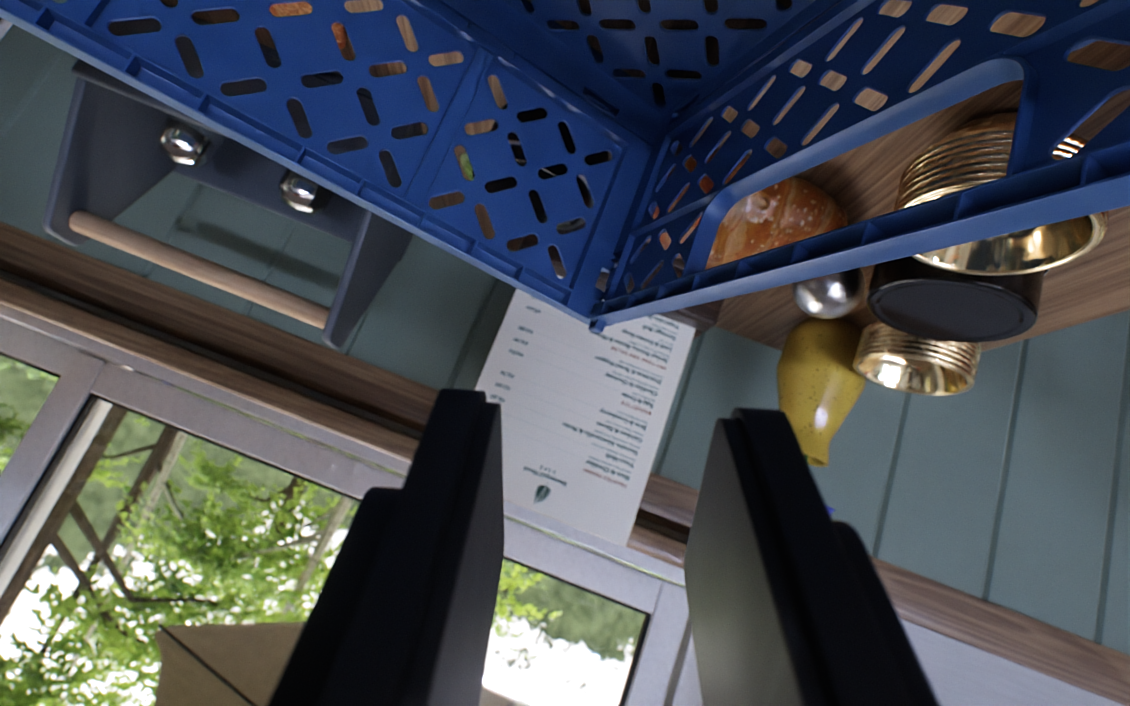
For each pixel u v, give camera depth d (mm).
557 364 449
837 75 248
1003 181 114
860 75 175
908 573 553
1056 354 620
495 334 594
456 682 51
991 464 586
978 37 141
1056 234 235
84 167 397
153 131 445
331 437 613
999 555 564
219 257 600
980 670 541
